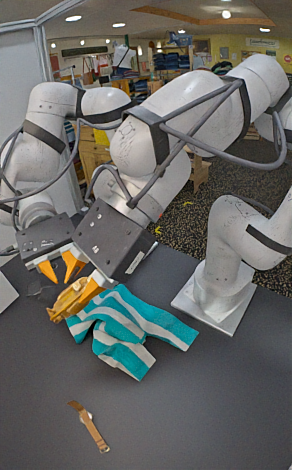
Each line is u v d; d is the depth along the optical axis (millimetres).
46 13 455
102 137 2023
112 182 309
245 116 267
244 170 2990
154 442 338
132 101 406
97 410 396
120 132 253
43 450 320
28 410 390
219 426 346
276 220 304
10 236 761
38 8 1813
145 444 336
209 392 405
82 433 356
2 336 541
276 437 298
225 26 4068
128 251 273
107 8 2486
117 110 386
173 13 3403
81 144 2300
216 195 2535
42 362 485
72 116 444
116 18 3185
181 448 323
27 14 1898
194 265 685
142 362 458
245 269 539
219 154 215
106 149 2100
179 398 404
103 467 299
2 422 358
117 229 293
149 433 353
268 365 425
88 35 4373
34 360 488
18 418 372
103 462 308
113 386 436
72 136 2711
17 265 760
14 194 400
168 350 492
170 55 3340
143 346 506
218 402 385
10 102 593
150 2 2394
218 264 463
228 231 384
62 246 380
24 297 646
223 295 491
